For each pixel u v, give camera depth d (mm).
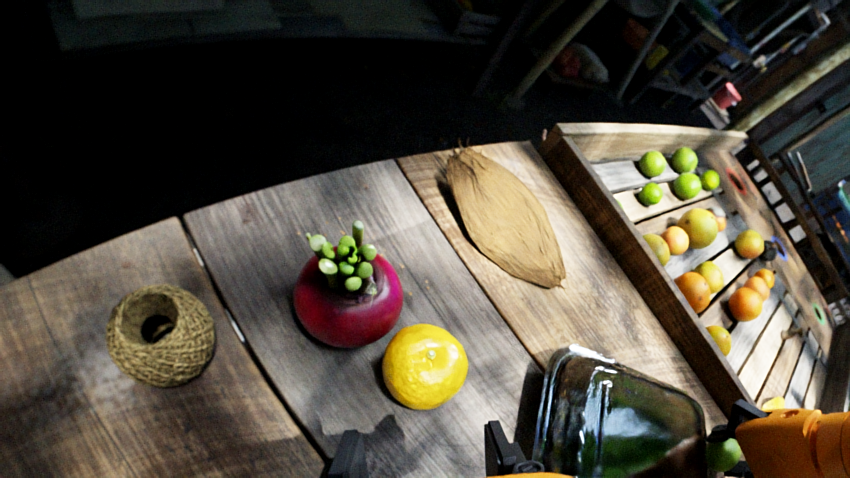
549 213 474
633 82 2737
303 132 872
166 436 146
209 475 161
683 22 2393
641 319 536
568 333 436
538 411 374
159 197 534
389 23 917
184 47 563
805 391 959
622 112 2406
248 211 214
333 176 276
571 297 456
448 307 360
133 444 128
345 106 997
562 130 466
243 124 722
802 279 1236
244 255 208
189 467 153
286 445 206
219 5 455
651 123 2665
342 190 281
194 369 155
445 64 1390
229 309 195
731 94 3890
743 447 449
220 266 192
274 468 195
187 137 591
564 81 1823
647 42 1957
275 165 794
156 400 145
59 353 99
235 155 701
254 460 186
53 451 88
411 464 271
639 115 2574
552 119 1827
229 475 171
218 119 662
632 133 609
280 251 231
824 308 1309
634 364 497
